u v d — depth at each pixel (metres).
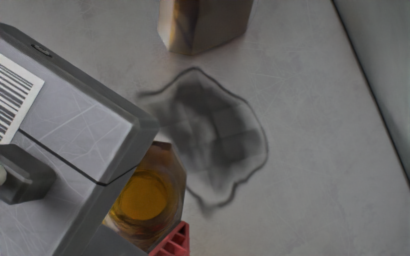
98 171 0.204
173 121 0.619
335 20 0.646
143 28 0.642
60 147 0.206
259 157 0.612
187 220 0.598
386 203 0.603
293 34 0.642
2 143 0.208
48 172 0.201
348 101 0.626
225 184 0.606
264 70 0.633
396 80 0.592
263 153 0.613
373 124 0.621
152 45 0.637
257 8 0.648
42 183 0.198
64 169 0.206
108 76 0.629
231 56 0.636
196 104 0.624
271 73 0.632
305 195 0.604
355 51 0.645
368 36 0.616
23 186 0.189
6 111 0.208
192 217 0.598
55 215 0.206
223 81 0.630
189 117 0.621
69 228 0.206
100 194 0.206
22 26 0.641
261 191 0.605
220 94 0.626
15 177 0.189
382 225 0.598
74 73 0.213
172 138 0.615
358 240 0.595
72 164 0.205
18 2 0.647
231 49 0.637
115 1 0.648
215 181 0.606
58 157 0.206
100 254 0.327
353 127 0.620
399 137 0.612
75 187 0.205
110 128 0.204
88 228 0.216
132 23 0.643
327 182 0.607
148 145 0.222
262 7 0.648
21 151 0.204
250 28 0.643
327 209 0.601
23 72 0.207
